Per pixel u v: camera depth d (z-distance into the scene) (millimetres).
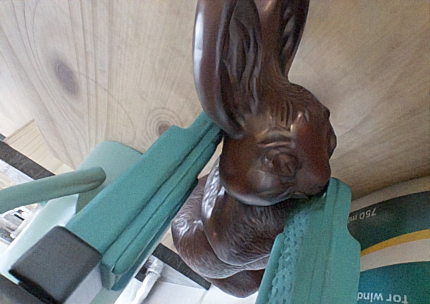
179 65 134
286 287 73
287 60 93
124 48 143
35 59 199
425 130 100
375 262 105
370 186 136
